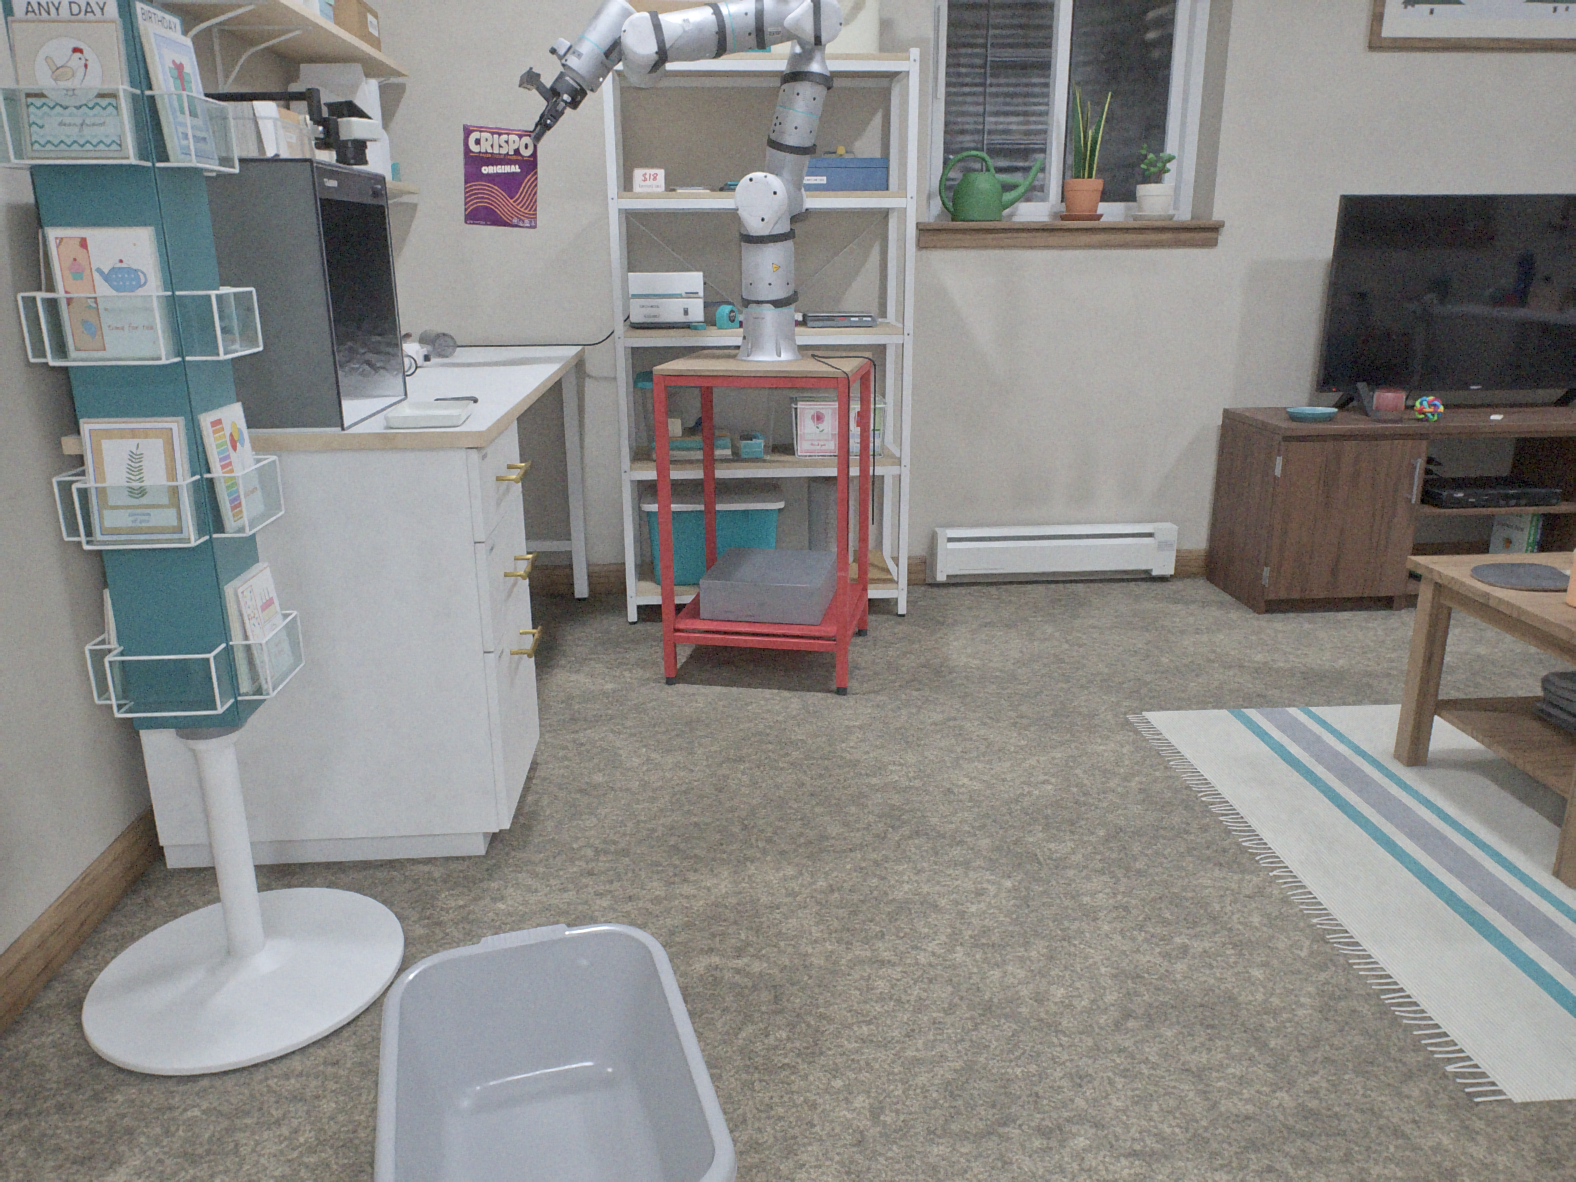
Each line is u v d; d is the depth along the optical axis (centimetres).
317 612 185.6
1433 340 331.6
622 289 325.6
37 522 169.5
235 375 174.0
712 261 328.9
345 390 213.5
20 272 166.9
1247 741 243.9
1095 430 351.3
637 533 346.0
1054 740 246.2
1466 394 356.9
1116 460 354.5
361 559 183.7
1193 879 192.0
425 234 321.2
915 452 349.1
